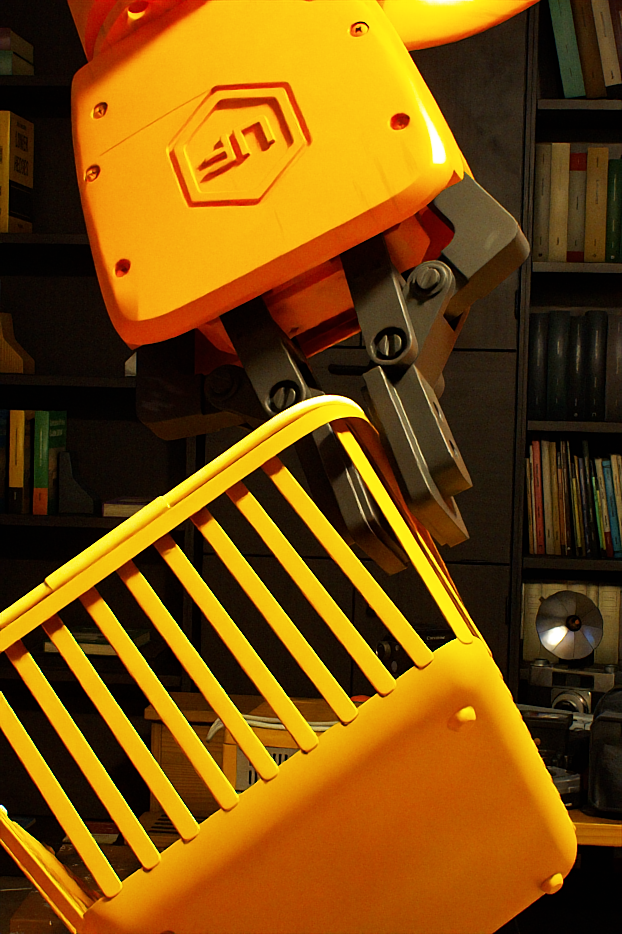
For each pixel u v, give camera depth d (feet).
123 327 1.532
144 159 1.586
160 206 1.558
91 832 12.336
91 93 1.651
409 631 1.314
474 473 11.612
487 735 1.368
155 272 1.533
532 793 1.487
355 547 11.723
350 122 1.517
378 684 1.302
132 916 1.278
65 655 1.366
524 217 11.567
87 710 12.875
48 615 1.368
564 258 11.633
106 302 1.556
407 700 1.299
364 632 11.742
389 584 11.709
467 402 11.596
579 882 11.791
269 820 1.290
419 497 1.403
